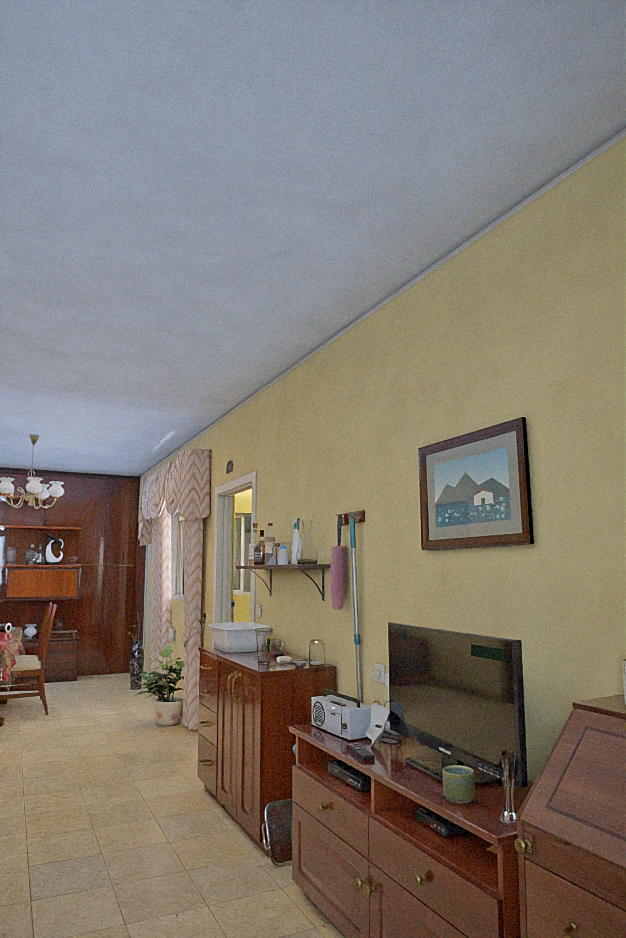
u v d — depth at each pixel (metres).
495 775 1.780
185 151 1.922
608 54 1.534
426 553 2.556
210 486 5.420
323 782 2.371
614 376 1.791
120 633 8.164
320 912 2.371
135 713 5.793
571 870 1.302
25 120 1.771
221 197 2.167
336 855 2.216
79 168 1.997
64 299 2.979
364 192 2.140
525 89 1.660
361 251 2.544
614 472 1.770
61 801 3.527
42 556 7.839
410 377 2.754
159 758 4.389
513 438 2.126
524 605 2.047
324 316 3.201
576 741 1.484
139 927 2.255
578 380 1.910
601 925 1.220
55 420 5.386
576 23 1.444
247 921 2.306
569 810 1.353
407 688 2.245
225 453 5.125
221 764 3.400
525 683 2.015
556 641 1.914
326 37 1.498
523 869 1.420
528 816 1.417
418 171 2.023
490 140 1.869
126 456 7.091
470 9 1.414
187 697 5.280
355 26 1.465
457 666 1.982
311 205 2.218
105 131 1.826
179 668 5.601
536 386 2.069
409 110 1.747
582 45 1.508
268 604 4.056
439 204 2.209
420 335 2.706
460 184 2.091
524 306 2.143
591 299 1.884
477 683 1.885
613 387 1.792
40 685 6.102
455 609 2.364
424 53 1.545
